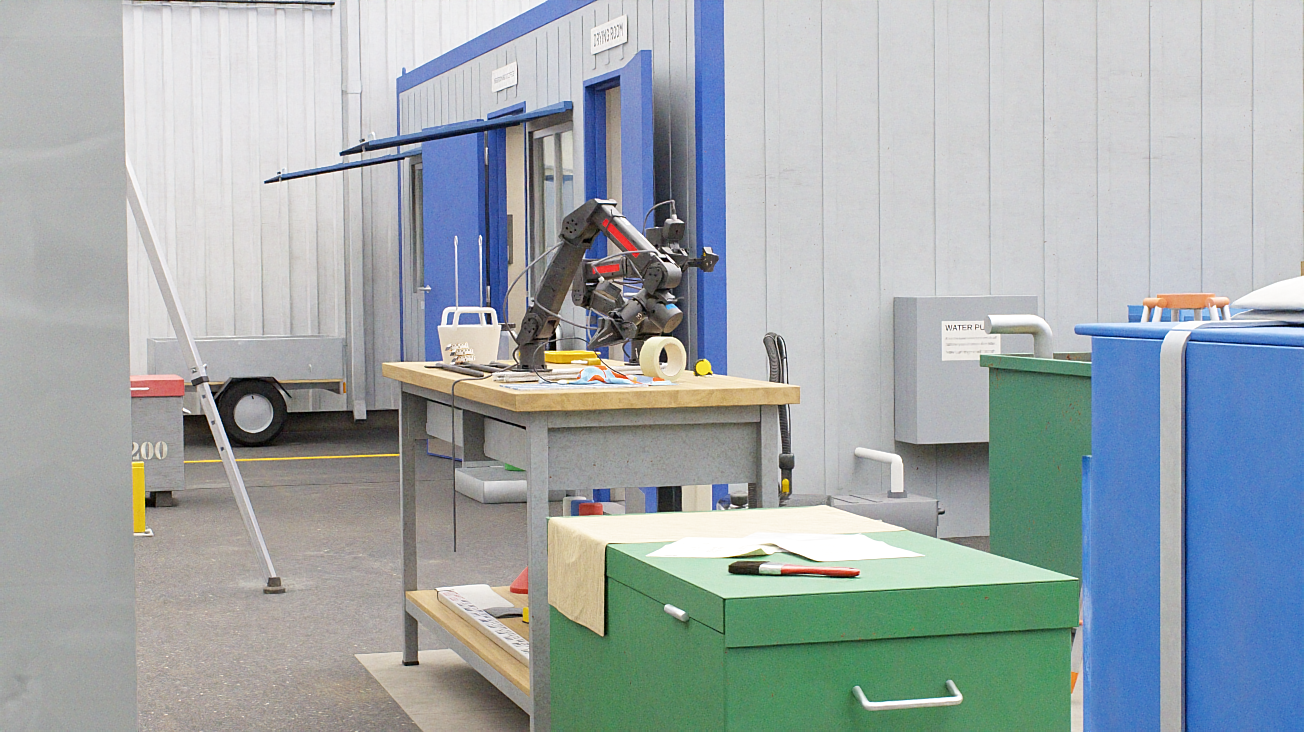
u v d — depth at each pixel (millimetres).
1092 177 9592
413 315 15773
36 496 124
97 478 125
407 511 6501
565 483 4929
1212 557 2089
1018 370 6982
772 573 3730
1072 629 6974
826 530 4368
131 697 126
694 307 9276
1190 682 2133
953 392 9182
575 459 4933
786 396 4984
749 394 4960
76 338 124
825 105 9240
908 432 9235
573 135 11194
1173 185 9700
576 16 11080
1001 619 3630
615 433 4956
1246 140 9789
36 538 124
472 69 13581
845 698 3570
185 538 9732
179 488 11066
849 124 9279
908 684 3599
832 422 9304
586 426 4908
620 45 10277
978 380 9210
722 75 9113
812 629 3541
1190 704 2134
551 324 5323
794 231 9231
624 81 9828
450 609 6146
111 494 125
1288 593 1965
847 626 3557
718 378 5380
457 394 5442
